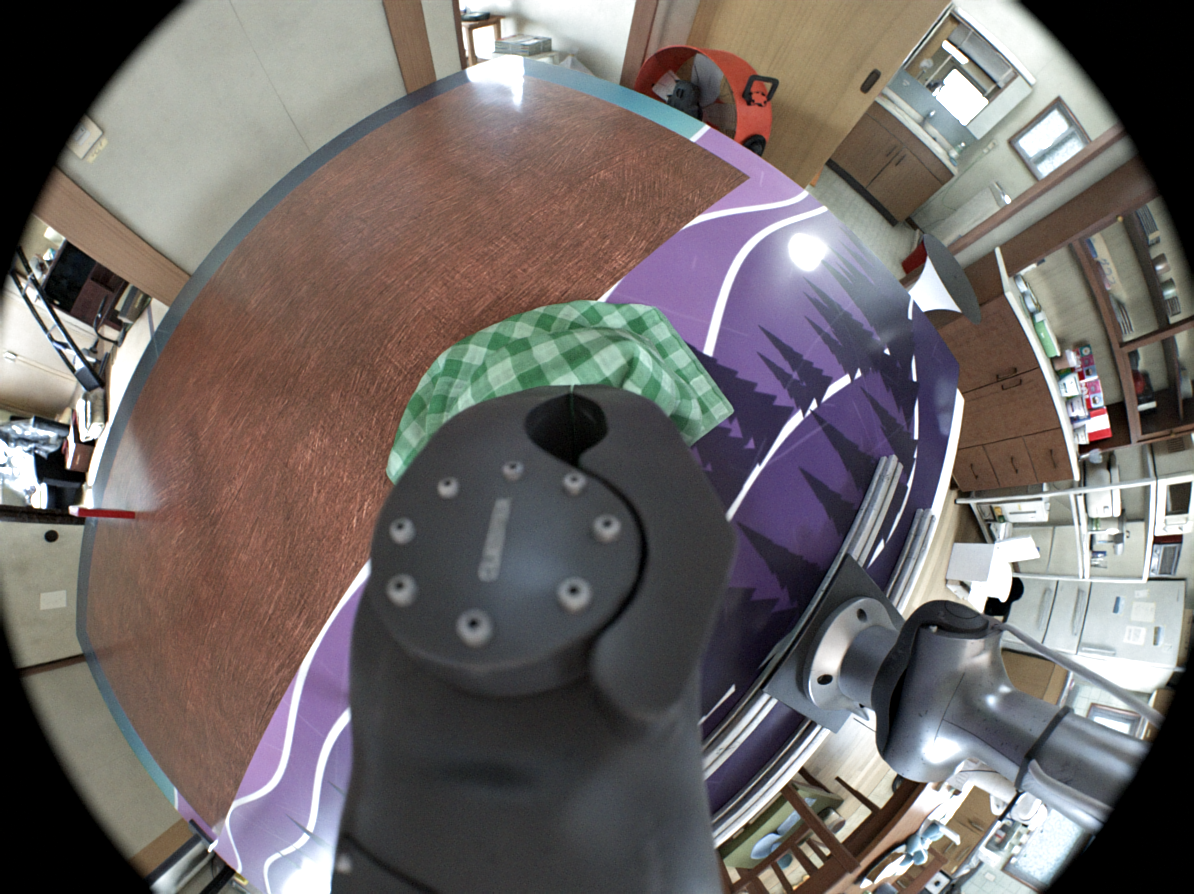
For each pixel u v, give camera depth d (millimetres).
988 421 888
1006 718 54
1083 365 412
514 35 928
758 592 240
